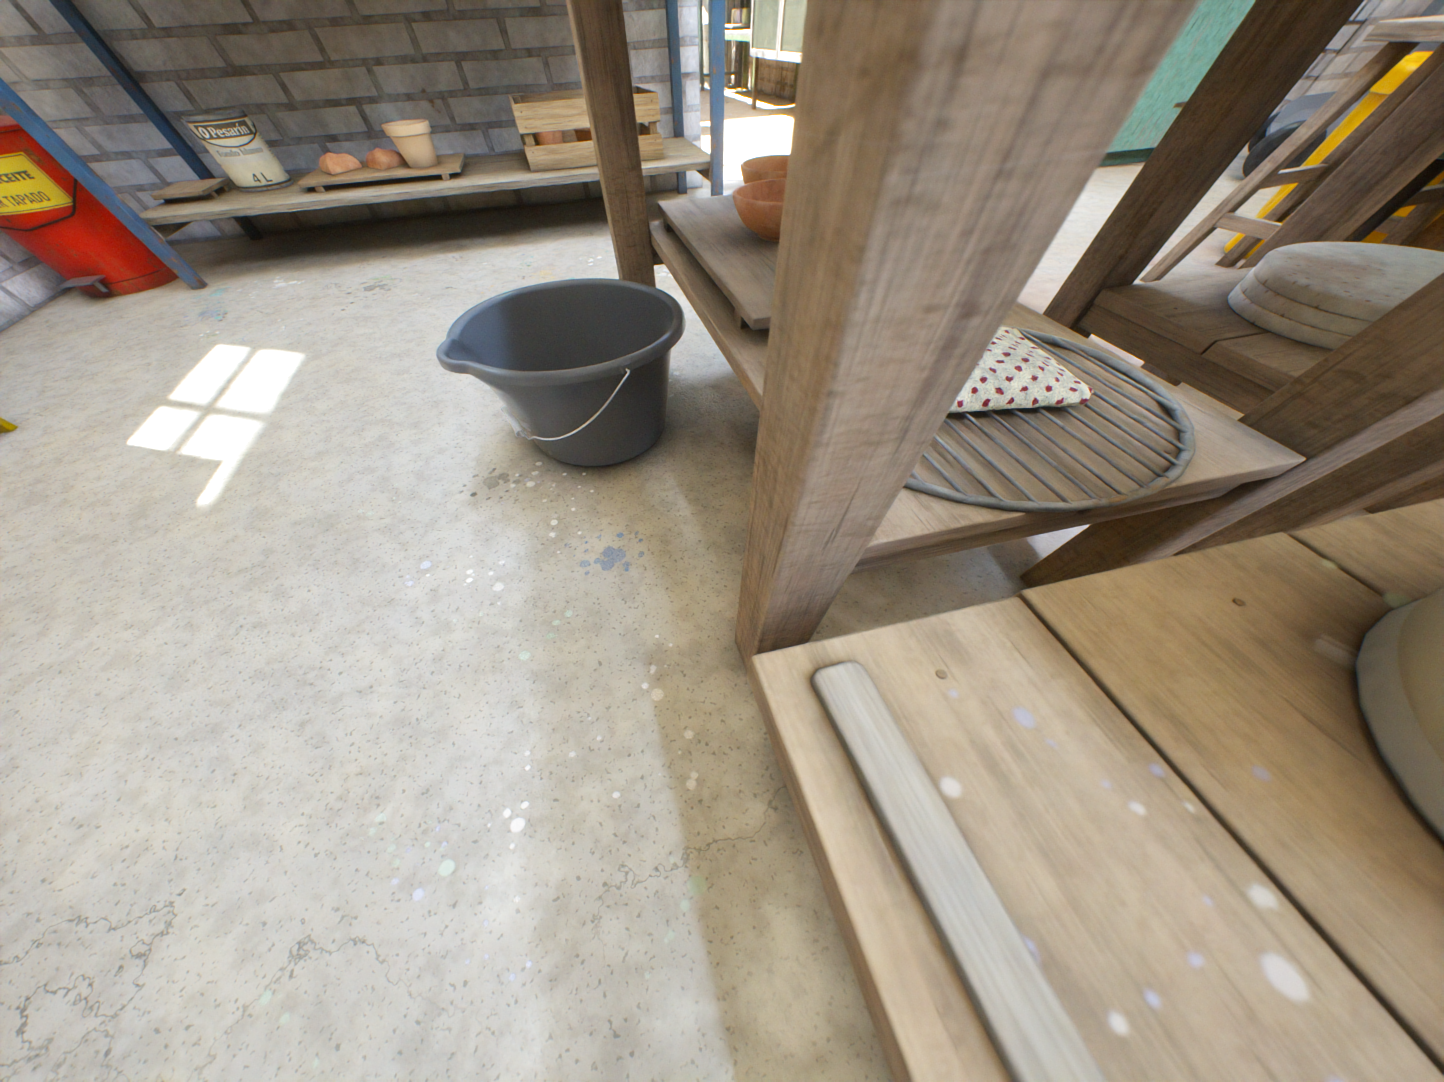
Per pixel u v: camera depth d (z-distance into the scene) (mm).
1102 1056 121
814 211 124
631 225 675
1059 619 205
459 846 418
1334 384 289
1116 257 572
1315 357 472
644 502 705
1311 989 127
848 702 174
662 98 1677
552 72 1558
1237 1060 119
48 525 726
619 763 459
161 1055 340
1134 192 537
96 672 551
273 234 1758
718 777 447
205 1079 331
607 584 605
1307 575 215
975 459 320
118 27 1292
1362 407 281
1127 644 196
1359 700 175
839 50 98
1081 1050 114
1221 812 156
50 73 1333
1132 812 156
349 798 449
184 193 1324
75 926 392
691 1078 322
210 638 576
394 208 1782
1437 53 817
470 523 690
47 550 690
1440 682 153
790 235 141
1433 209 886
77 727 507
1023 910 141
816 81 108
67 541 701
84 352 1138
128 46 1324
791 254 143
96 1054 341
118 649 571
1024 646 198
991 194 103
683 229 599
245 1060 336
